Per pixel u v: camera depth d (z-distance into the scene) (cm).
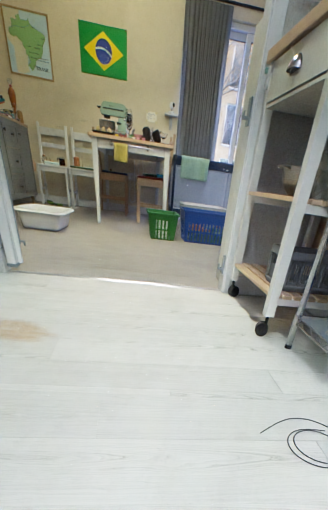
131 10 376.2
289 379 104.6
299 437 79.7
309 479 68.1
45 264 186.2
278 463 71.0
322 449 76.9
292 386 100.9
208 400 88.5
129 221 407.7
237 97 443.5
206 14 380.0
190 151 460.5
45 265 184.4
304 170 97.7
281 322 151.2
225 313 152.2
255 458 71.4
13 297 135.9
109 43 390.5
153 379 94.3
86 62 398.5
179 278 197.0
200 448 72.0
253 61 145.4
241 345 122.9
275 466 70.1
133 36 389.2
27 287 148.7
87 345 107.3
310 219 158.6
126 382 91.1
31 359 95.3
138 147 319.0
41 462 63.1
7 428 69.9
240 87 433.0
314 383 104.4
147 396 86.6
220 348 118.2
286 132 139.9
